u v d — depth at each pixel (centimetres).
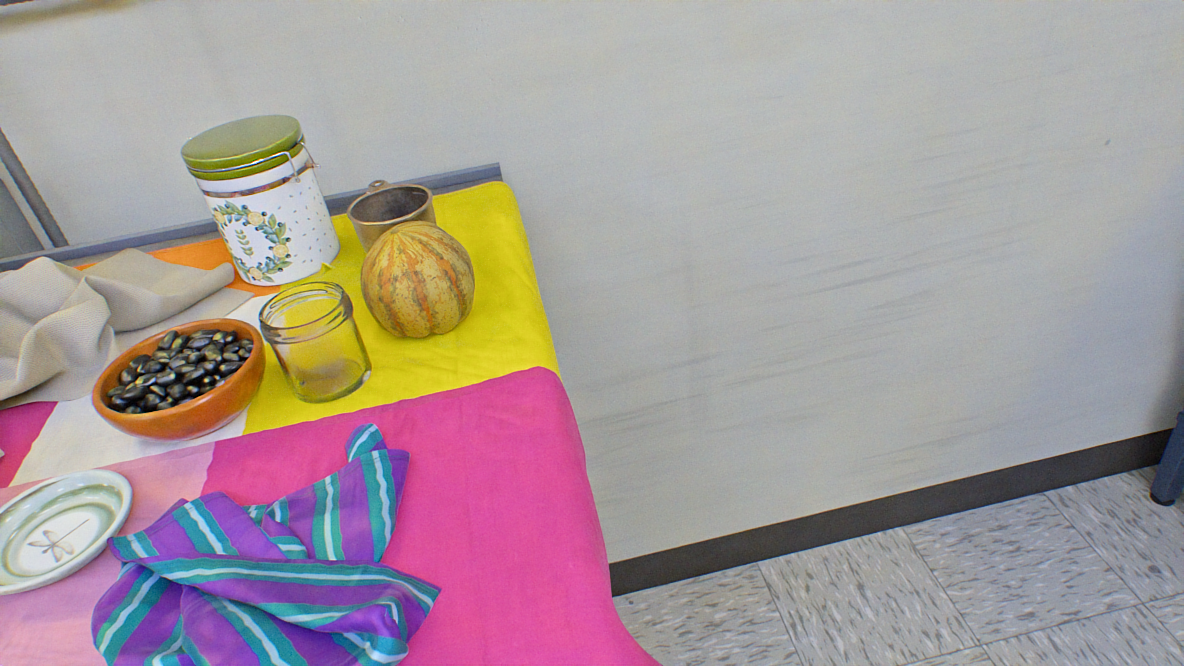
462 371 60.5
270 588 42.9
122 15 83.0
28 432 61.1
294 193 71.5
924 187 114.3
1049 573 146.0
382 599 40.8
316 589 43.2
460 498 49.8
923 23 100.4
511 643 40.6
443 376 60.3
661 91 98.7
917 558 152.0
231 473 54.4
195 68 87.2
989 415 145.0
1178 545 147.5
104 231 95.2
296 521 48.7
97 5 82.1
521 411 55.4
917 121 108.1
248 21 85.6
